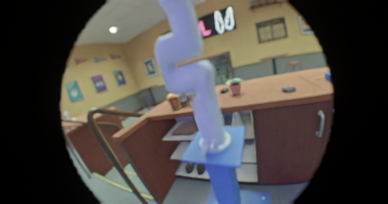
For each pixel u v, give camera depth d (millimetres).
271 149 698
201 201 878
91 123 639
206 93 368
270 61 3781
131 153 770
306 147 617
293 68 3328
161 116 884
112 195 1081
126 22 3561
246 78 4249
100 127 1737
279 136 651
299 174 695
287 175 729
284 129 627
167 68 387
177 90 396
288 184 775
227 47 4064
